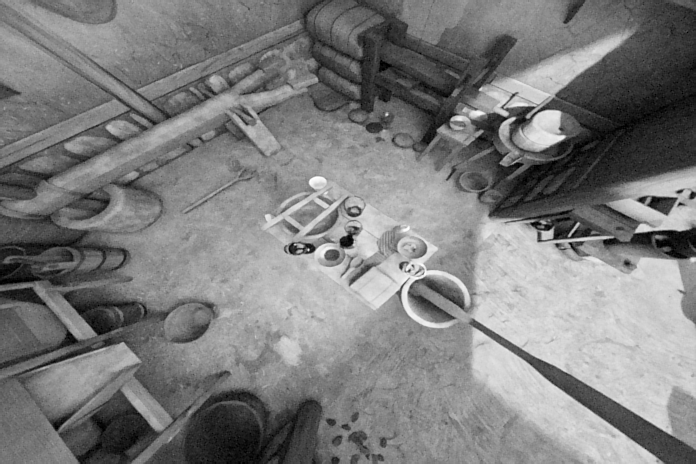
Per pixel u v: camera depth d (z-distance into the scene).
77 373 0.812
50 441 0.634
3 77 0.887
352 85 1.808
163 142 1.214
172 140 1.238
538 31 1.079
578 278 1.428
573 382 0.501
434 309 0.935
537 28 1.072
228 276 1.375
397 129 1.884
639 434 0.401
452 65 1.469
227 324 1.271
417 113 1.963
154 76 1.217
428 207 1.600
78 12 0.846
